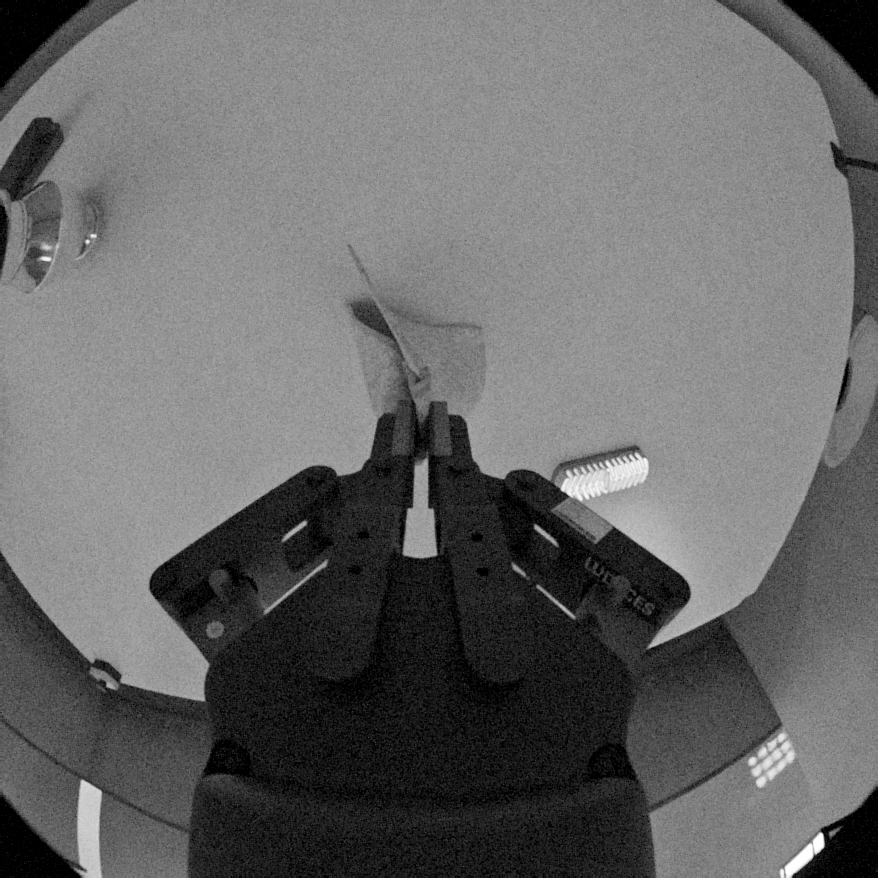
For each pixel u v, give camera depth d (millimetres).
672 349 357
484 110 232
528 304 323
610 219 287
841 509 1287
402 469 103
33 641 1722
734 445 439
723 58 159
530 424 382
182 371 310
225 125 206
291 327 309
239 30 146
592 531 85
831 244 286
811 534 1557
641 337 348
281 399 339
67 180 174
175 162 212
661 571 74
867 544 1013
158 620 488
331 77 201
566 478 391
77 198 156
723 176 257
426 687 55
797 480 519
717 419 411
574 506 92
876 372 487
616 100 223
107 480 352
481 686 51
